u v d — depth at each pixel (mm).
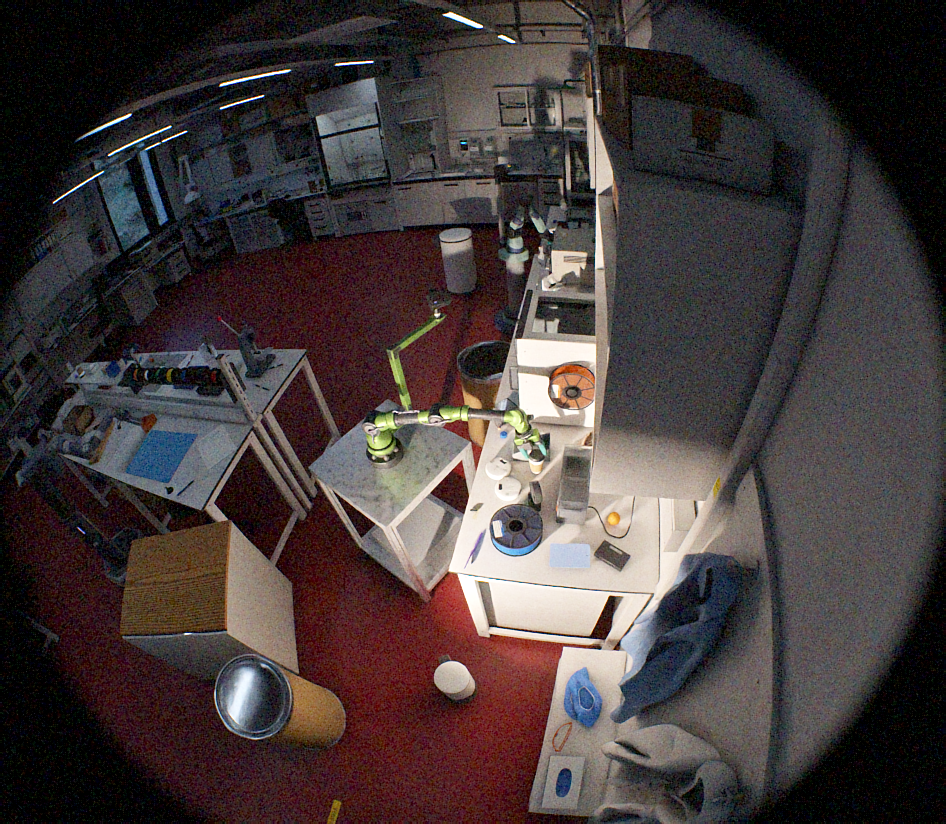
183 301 6178
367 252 6063
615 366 770
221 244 7518
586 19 1638
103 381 2326
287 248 6891
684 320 663
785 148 498
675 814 469
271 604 2125
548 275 3077
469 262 4538
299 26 1915
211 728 1790
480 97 5287
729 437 820
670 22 948
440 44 4648
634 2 1442
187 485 1992
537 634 2069
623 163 623
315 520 2877
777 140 519
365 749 1778
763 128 433
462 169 5759
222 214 6725
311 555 2681
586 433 1985
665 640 847
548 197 5591
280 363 2671
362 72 5134
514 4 3932
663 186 516
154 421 2423
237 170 6491
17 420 3900
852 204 344
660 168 564
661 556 1491
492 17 4170
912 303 260
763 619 549
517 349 1768
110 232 5297
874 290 335
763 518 649
